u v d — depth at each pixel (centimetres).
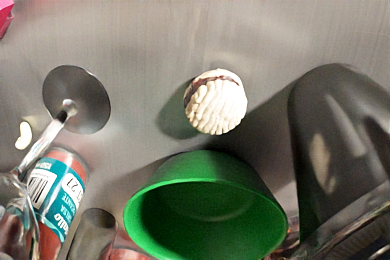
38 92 19.2
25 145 20.3
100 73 18.6
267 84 19.1
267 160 22.1
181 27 17.2
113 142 21.2
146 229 20.5
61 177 18.8
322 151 11.7
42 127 20.7
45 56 17.8
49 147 21.7
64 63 18.1
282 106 19.8
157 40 17.6
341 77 15.6
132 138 21.0
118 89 19.1
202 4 16.6
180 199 23.2
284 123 20.5
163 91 19.2
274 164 22.3
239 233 22.7
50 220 15.7
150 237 20.6
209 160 18.5
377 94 13.0
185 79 18.8
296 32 17.4
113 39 17.5
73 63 18.2
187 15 16.9
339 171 9.9
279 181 23.2
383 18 16.9
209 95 15.8
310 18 17.0
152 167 22.4
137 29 17.2
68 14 16.6
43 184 17.3
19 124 20.6
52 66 18.2
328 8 16.7
